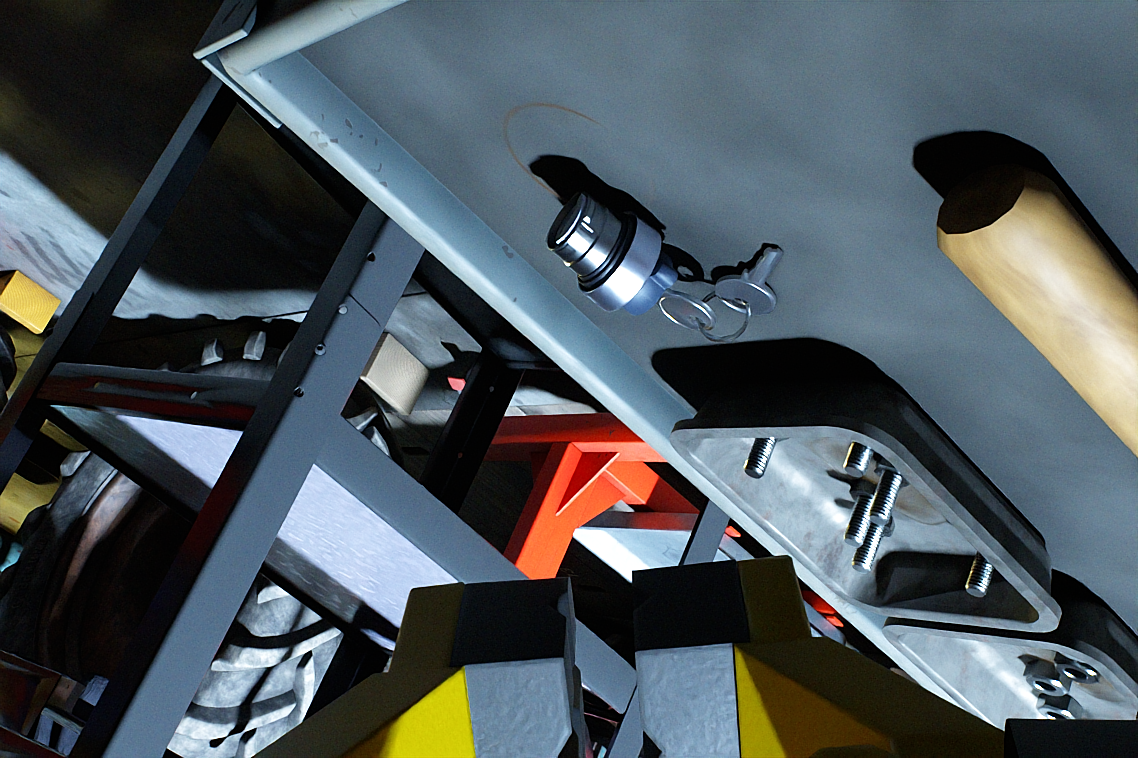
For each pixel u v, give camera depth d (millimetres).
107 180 3042
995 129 357
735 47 374
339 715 112
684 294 465
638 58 396
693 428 520
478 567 1611
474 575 1607
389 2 393
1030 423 469
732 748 121
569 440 2607
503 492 3649
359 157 489
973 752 98
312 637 2785
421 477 2280
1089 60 324
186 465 1746
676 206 452
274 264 3029
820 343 485
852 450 492
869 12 342
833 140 389
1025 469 496
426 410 3388
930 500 484
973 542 498
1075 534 521
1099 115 337
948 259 412
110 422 1731
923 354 462
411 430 3555
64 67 2667
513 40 415
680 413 577
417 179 503
